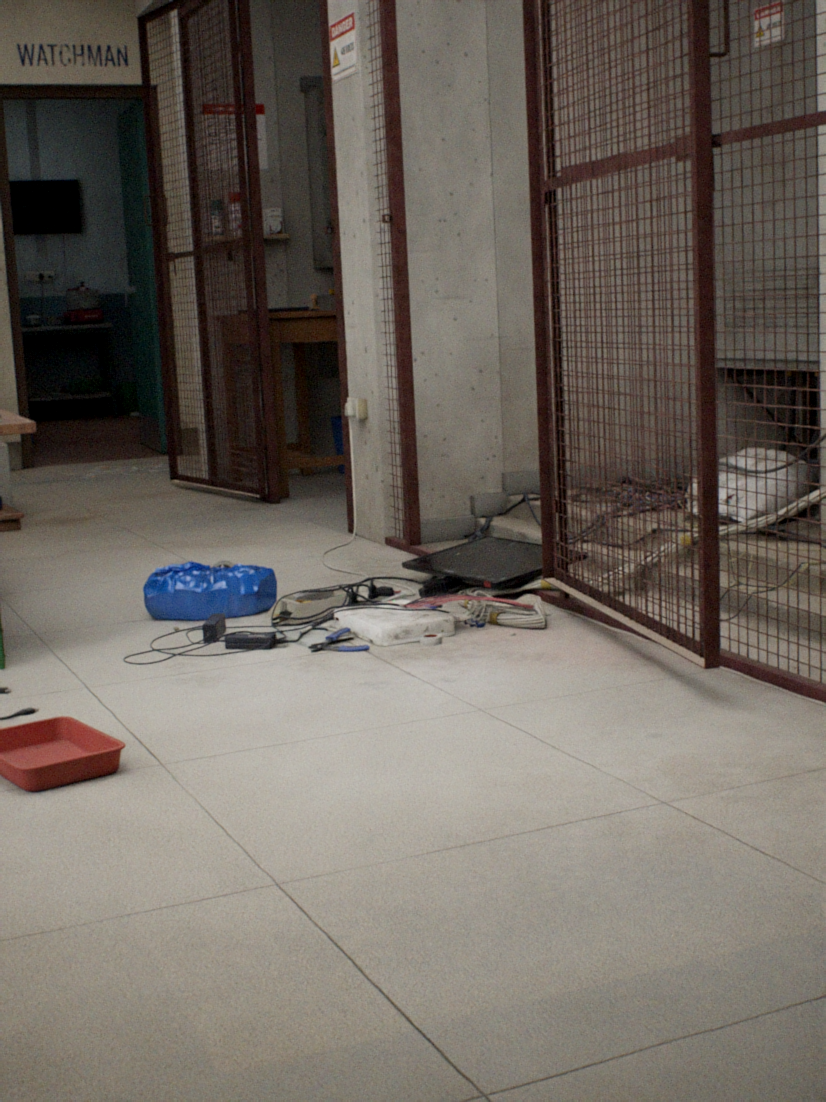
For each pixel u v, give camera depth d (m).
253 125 5.864
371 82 4.671
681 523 4.208
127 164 8.696
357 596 4.054
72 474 7.678
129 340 12.403
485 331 4.935
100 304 12.272
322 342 7.085
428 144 4.771
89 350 12.288
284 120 6.938
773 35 4.660
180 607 3.825
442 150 4.792
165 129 8.108
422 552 4.596
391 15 4.434
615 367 5.140
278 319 6.159
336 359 6.978
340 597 3.805
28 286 12.032
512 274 4.945
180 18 6.647
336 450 7.087
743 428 5.374
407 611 3.613
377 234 4.746
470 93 4.802
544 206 3.551
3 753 2.709
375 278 4.764
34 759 2.672
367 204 4.722
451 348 4.897
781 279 4.759
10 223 7.913
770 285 4.822
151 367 8.568
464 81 4.789
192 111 6.764
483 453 4.992
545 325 3.623
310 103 6.885
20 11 7.737
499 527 4.800
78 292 11.810
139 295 8.733
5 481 6.090
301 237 7.045
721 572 3.811
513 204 4.912
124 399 12.236
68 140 11.996
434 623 3.496
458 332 4.898
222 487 6.442
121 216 12.240
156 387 8.467
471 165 4.837
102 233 12.200
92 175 12.106
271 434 6.063
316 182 6.923
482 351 4.940
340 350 5.105
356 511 5.124
